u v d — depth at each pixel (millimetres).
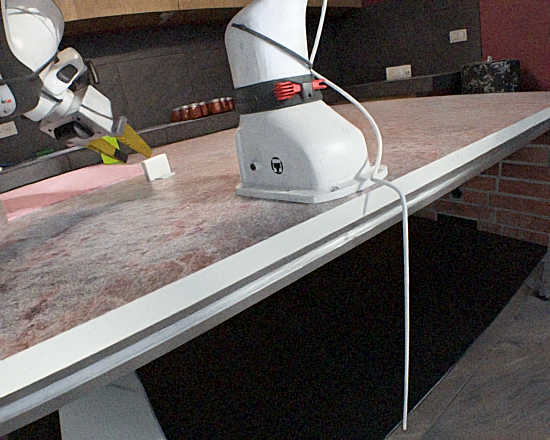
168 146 1395
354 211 365
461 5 1893
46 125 522
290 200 392
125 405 714
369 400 757
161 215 440
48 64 371
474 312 950
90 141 598
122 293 257
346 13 2613
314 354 932
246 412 791
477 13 1838
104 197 633
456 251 1283
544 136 1143
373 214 401
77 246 386
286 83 386
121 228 420
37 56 347
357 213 368
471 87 1731
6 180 1207
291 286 1281
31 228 521
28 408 220
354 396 776
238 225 350
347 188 372
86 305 248
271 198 415
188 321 294
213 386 888
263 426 746
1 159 1615
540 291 1214
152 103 2033
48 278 311
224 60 2249
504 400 883
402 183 406
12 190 1147
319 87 419
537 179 1218
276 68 402
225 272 284
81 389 242
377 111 1156
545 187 1202
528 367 961
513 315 1188
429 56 2206
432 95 1786
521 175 1266
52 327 226
